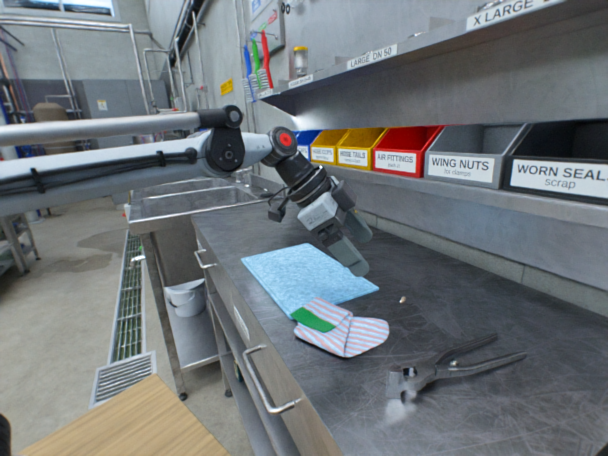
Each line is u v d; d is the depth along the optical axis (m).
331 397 0.364
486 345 0.431
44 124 0.242
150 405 0.600
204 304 1.893
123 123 0.274
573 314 0.485
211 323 1.757
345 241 0.447
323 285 0.613
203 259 1.138
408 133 0.672
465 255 0.708
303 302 0.558
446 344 0.438
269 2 1.345
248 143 0.399
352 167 0.719
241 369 0.889
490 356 0.411
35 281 2.848
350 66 0.650
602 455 0.299
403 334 0.464
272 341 0.467
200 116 0.315
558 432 0.308
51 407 1.485
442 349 0.429
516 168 0.400
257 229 0.995
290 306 0.548
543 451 0.292
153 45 6.619
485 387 0.364
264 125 1.682
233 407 1.424
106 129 0.266
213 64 2.410
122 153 0.312
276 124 1.534
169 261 1.319
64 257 3.395
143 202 1.594
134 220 1.187
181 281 1.367
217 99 2.506
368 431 0.321
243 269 0.715
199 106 3.124
